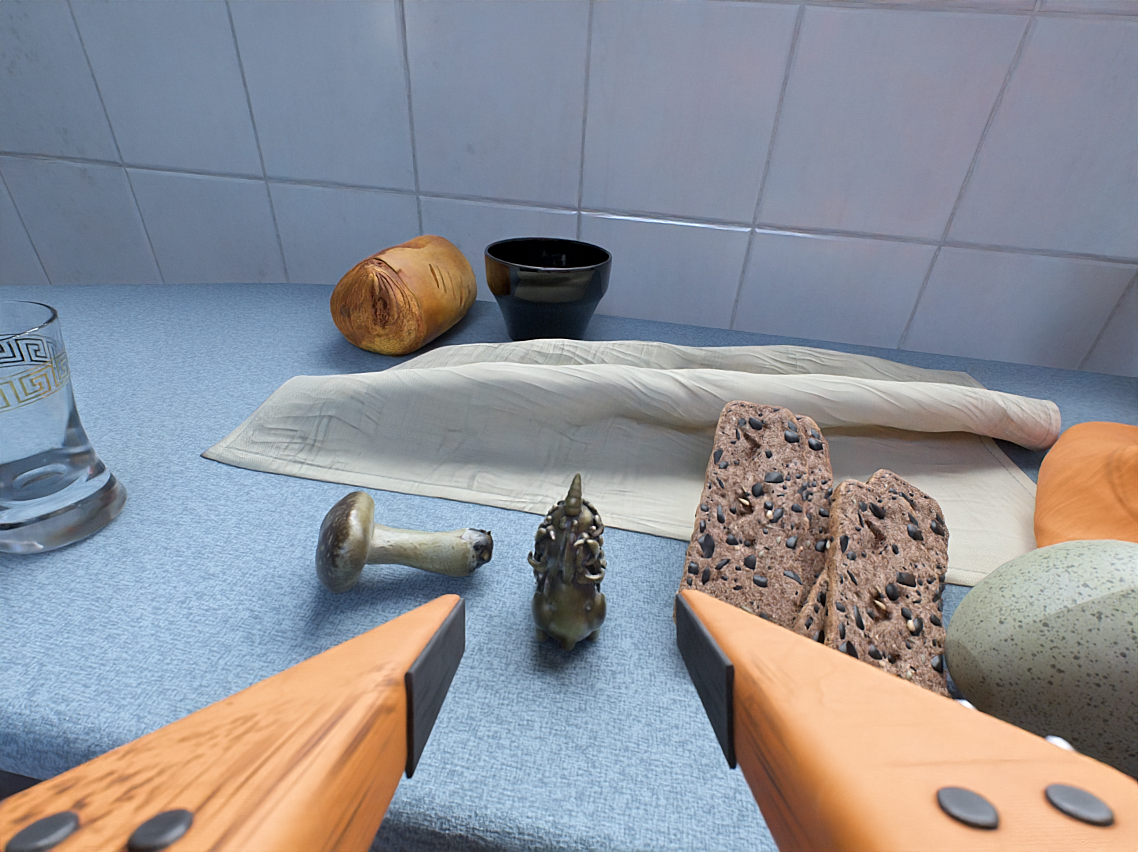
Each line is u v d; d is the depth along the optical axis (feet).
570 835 0.410
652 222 1.479
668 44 1.272
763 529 0.599
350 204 1.596
